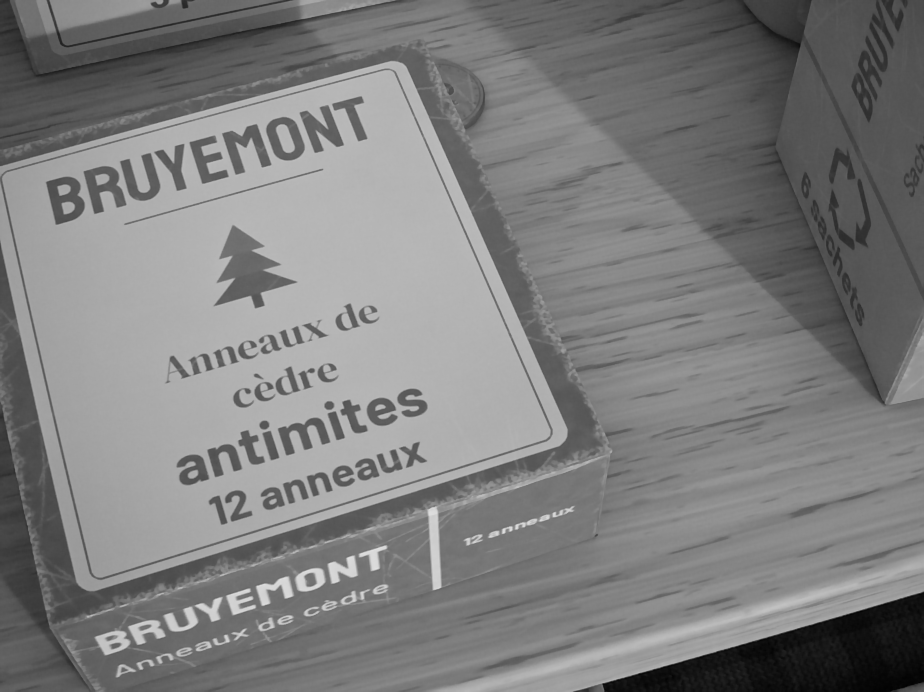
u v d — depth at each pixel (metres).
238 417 0.293
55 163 0.328
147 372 0.299
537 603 0.315
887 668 0.614
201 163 0.328
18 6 0.372
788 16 0.390
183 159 0.328
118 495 0.284
